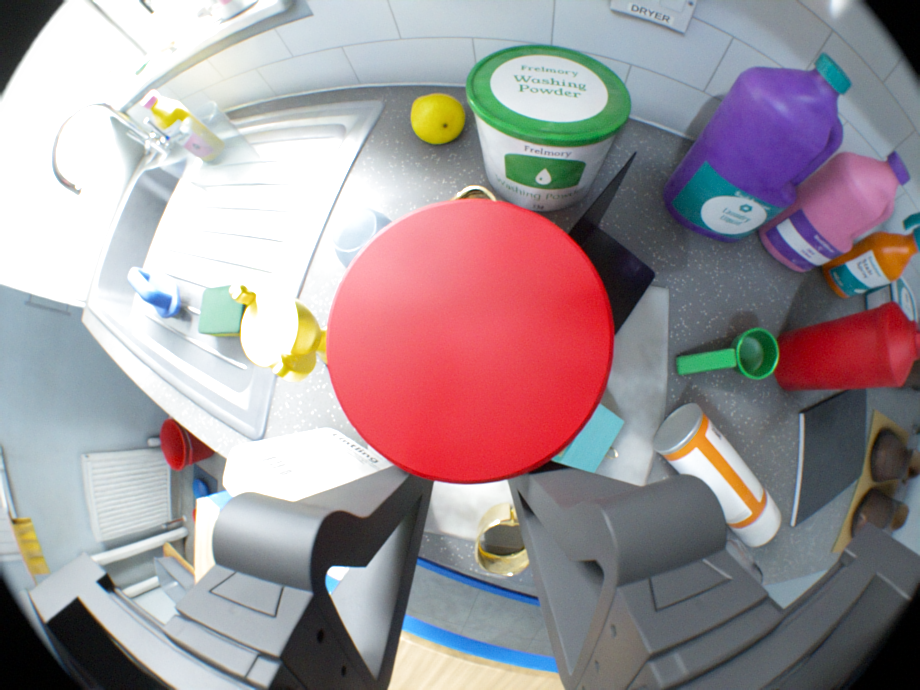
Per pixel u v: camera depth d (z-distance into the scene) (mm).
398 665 236
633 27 202
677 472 275
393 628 51
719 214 253
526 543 76
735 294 292
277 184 394
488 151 274
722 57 177
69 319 596
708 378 285
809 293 273
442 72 358
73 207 348
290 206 384
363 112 389
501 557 279
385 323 82
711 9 127
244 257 383
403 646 241
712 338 290
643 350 299
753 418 269
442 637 266
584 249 319
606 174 332
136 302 412
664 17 164
